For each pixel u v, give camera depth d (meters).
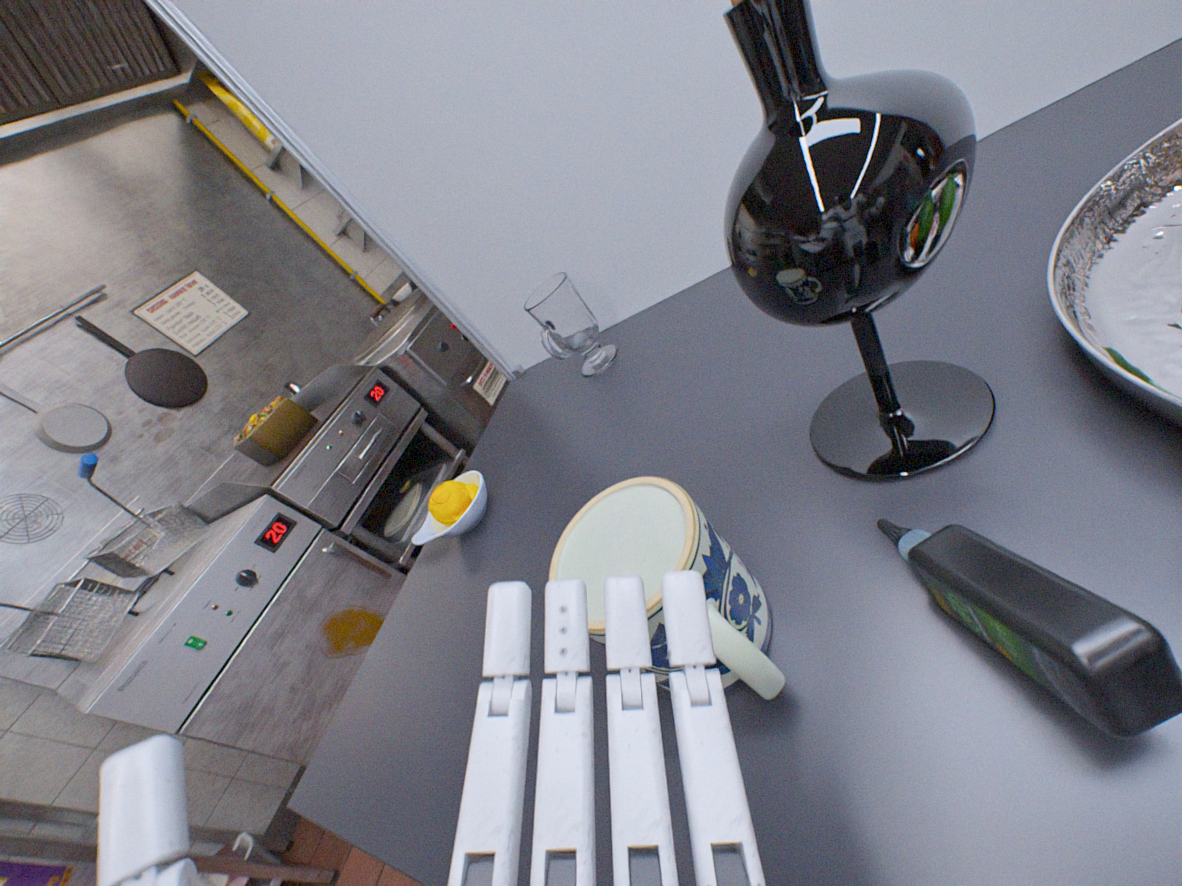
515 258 0.713
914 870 0.192
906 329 0.380
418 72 0.550
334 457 1.357
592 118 0.547
